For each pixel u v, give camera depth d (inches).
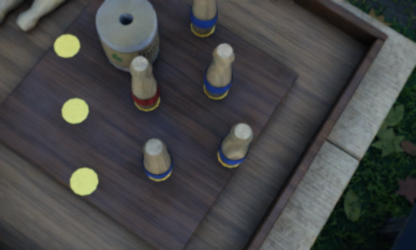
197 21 21.50
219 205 21.32
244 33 23.92
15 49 22.81
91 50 22.31
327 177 22.77
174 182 20.77
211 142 21.41
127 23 20.66
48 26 23.28
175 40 22.77
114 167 20.78
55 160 20.69
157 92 20.33
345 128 23.57
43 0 22.58
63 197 20.94
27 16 22.46
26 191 20.90
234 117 21.84
